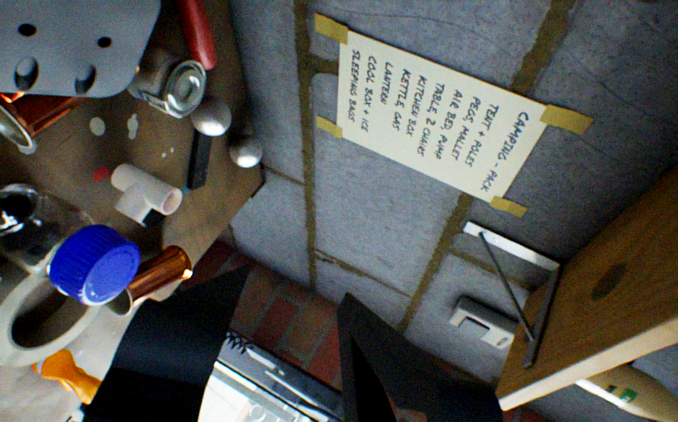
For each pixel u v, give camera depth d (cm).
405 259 70.2
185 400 8.5
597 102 34.8
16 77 12.9
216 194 60.3
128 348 8.6
